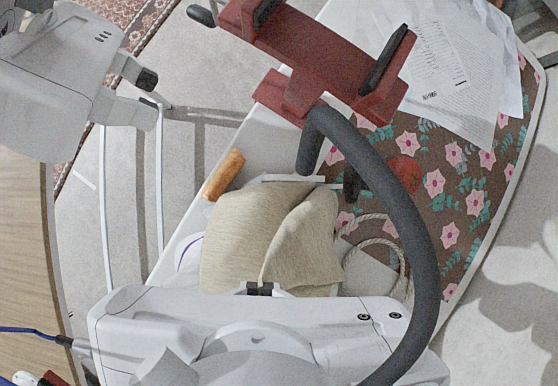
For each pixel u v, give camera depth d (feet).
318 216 1.071
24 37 0.381
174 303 0.507
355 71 0.748
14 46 0.344
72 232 3.785
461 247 1.440
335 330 0.451
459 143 1.420
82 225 3.789
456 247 1.439
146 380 0.213
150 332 0.351
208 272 0.973
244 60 3.818
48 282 1.252
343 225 1.404
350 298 0.569
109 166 3.784
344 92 0.752
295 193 1.143
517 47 1.429
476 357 1.133
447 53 1.393
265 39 0.736
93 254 3.809
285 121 1.380
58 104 0.338
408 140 1.406
